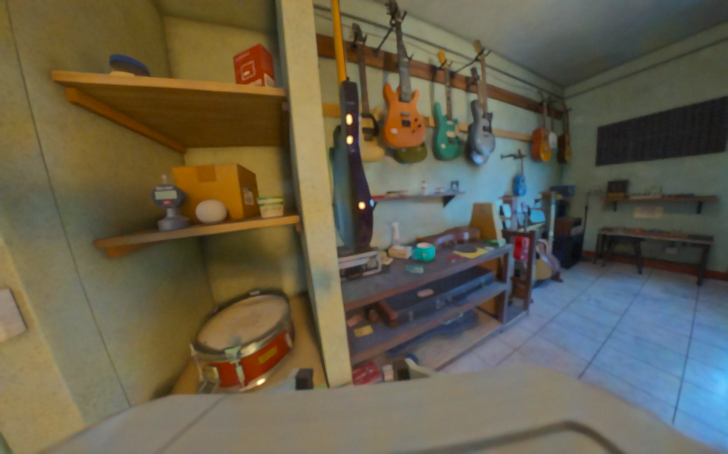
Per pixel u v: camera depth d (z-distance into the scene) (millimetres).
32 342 207
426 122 1471
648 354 990
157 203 361
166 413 59
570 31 1495
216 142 615
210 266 695
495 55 1776
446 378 74
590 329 1246
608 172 2188
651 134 1824
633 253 2065
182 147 596
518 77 1938
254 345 410
